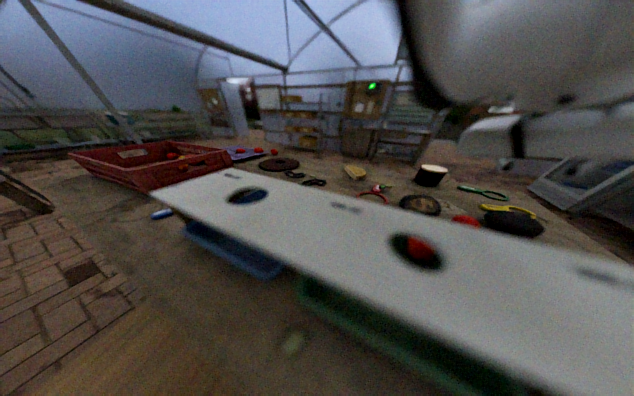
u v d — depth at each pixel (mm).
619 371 84
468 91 144
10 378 546
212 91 4314
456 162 3278
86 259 974
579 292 121
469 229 185
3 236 1117
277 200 231
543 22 97
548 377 81
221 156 597
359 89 2772
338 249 152
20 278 856
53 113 2810
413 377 156
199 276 243
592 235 1323
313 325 192
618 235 1336
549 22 95
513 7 103
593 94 147
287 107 3684
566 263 146
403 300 112
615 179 1351
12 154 2786
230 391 231
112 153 583
